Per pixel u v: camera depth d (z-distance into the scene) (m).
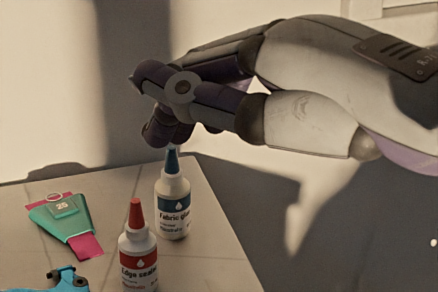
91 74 0.965
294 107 0.416
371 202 1.131
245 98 0.434
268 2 0.961
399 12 0.978
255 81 1.008
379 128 0.396
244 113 0.430
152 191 0.979
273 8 0.966
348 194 1.117
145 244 0.818
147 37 0.956
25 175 1.013
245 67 0.443
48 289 0.847
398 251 1.186
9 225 0.946
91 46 0.949
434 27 0.985
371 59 0.408
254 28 0.467
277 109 0.421
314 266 1.167
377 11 0.961
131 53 0.962
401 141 0.391
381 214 1.145
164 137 0.509
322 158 1.080
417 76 0.394
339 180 1.103
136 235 0.814
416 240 1.183
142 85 0.466
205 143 1.037
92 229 0.914
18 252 0.910
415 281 1.224
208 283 0.854
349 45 0.419
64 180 1.005
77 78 0.965
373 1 0.954
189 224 0.909
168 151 0.870
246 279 0.855
